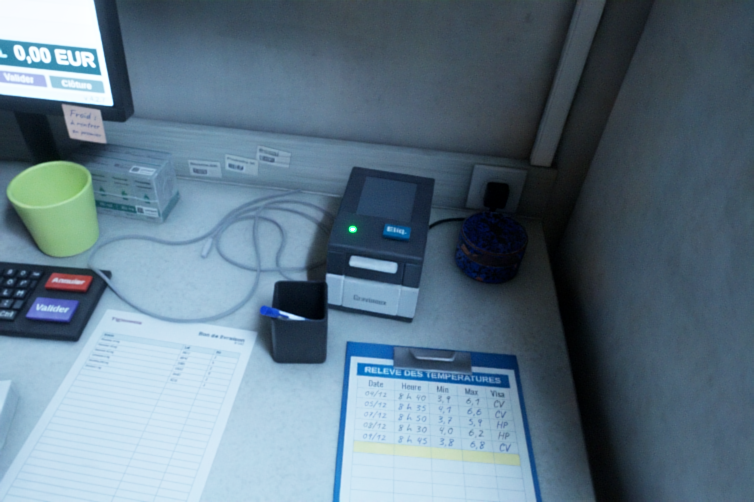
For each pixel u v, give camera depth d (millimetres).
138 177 875
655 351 623
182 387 710
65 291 799
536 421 701
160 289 827
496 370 748
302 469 642
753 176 490
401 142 950
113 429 665
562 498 633
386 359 752
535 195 959
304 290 744
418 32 828
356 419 686
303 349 723
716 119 557
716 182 544
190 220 940
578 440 685
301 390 716
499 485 635
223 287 836
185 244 898
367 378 729
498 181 938
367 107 915
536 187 948
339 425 681
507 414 701
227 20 848
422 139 942
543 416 707
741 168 508
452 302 837
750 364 466
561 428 696
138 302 807
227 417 684
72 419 672
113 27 703
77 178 871
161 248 889
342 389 718
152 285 832
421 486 630
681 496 542
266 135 953
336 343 772
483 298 846
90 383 708
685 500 535
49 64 725
